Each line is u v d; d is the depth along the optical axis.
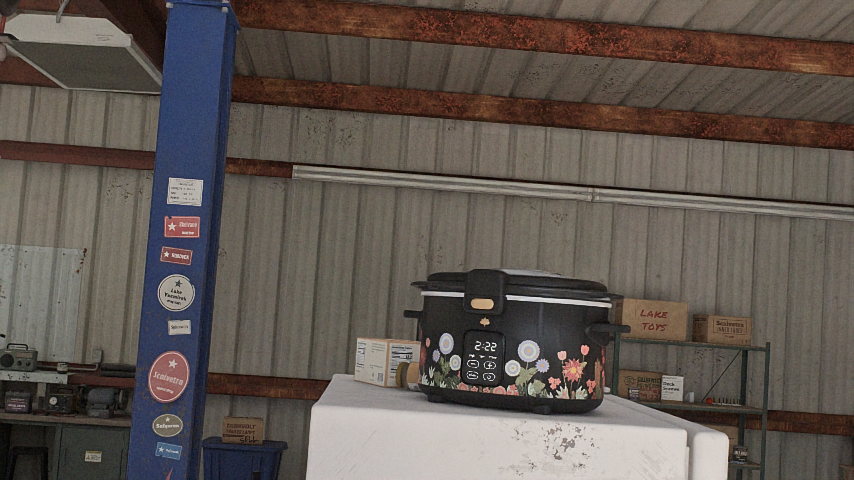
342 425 1.640
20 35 4.695
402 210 8.711
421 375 1.896
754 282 8.846
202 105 3.434
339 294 8.627
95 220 8.574
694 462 1.671
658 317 8.095
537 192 8.471
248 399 8.532
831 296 8.840
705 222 8.826
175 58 3.440
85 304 8.515
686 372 8.728
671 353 8.733
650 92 8.311
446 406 1.788
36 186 8.560
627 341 7.989
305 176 8.385
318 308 8.642
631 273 8.762
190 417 3.362
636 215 8.800
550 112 8.670
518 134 8.796
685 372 8.728
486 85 8.407
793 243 8.887
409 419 1.646
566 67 7.950
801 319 8.813
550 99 8.731
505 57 7.715
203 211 3.410
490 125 8.795
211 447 7.823
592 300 1.796
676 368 8.739
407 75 8.308
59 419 7.931
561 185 8.535
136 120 8.640
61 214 8.586
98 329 8.506
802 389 8.770
